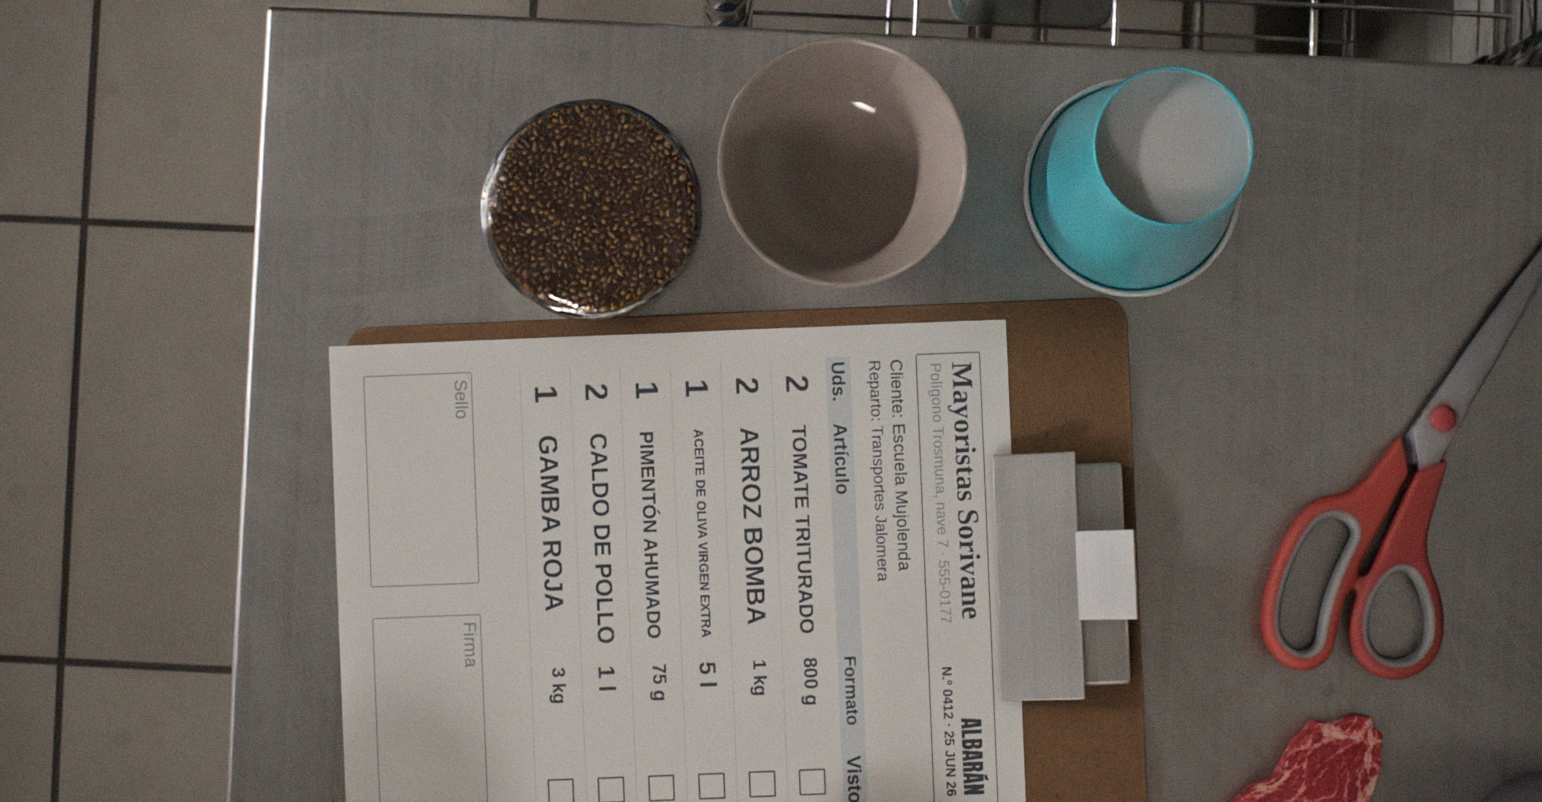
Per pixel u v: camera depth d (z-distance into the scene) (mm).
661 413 1091
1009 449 1091
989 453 1091
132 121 2000
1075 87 1099
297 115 1098
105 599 1990
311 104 1098
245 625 1092
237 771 1091
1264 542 1094
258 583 1093
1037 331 1093
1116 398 1092
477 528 1090
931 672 1088
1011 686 1084
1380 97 1099
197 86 2001
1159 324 1096
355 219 1097
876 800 1087
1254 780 1091
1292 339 1096
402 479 1090
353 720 1087
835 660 1088
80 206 1998
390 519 1090
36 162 1999
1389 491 1084
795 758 1087
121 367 1995
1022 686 1083
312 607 1093
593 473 1090
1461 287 1097
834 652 1089
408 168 1098
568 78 1099
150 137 2000
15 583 1990
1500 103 1099
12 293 1996
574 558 1089
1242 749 1091
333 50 1099
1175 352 1096
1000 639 1085
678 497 1090
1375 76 1099
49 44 2002
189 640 1989
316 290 1096
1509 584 1093
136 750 1987
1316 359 1096
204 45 2002
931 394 1092
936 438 1091
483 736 1087
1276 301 1097
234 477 1993
